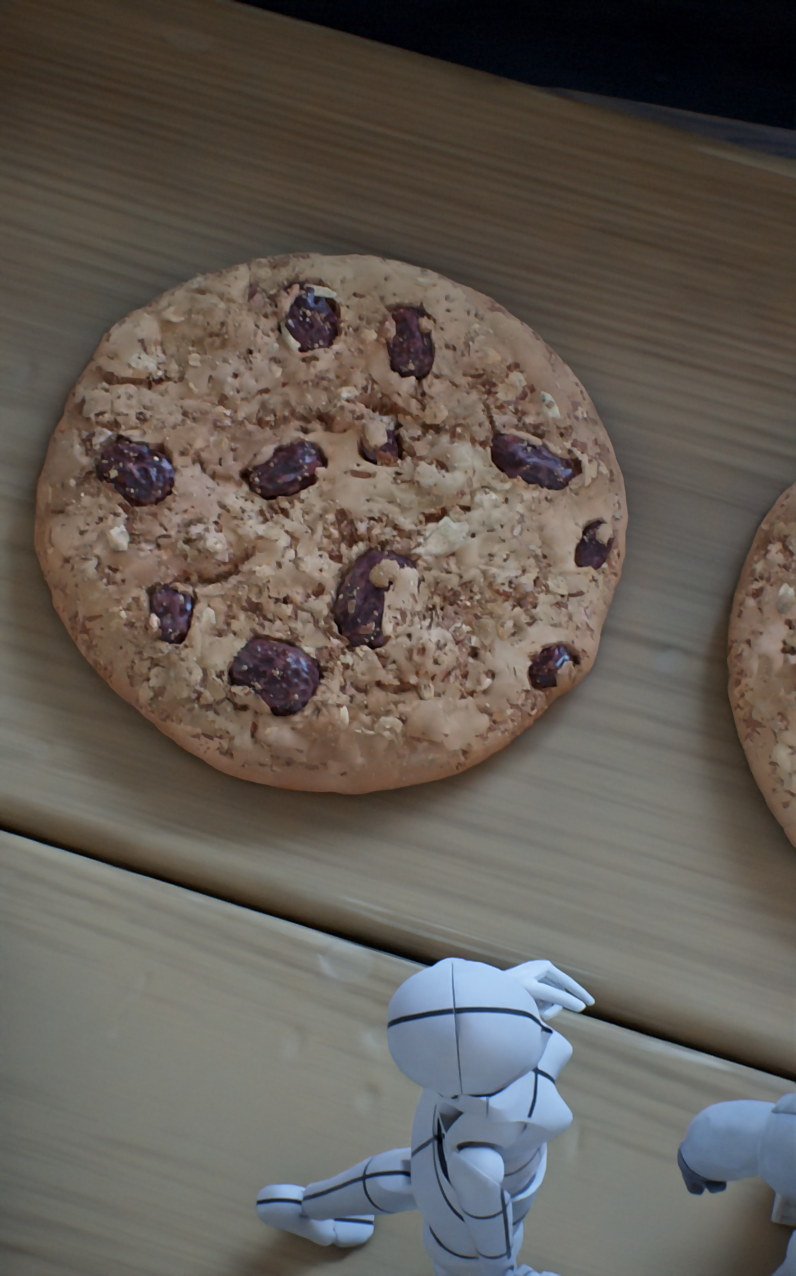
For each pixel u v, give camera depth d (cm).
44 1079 54.4
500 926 55.1
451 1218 45.8
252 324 57.2
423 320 57.1
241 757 55.2
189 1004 54.8
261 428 56.8
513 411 56.7
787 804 54.8
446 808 55.7
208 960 55.0
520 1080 43.0
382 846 55.5
